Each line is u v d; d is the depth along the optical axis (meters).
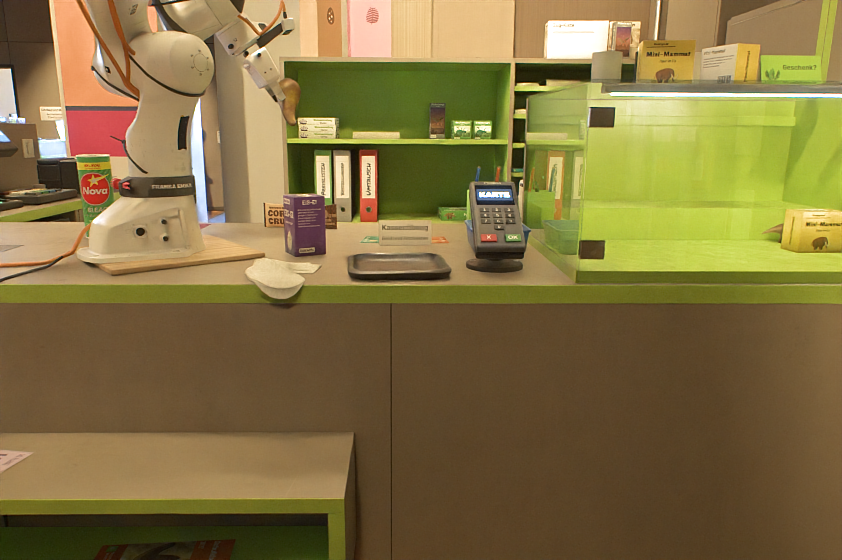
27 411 1.048
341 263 1.172
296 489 0.892
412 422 1.063
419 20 3.436
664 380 1.054
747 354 1.046
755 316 1.031
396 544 1.114
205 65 1.109
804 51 1.445
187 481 0.911
